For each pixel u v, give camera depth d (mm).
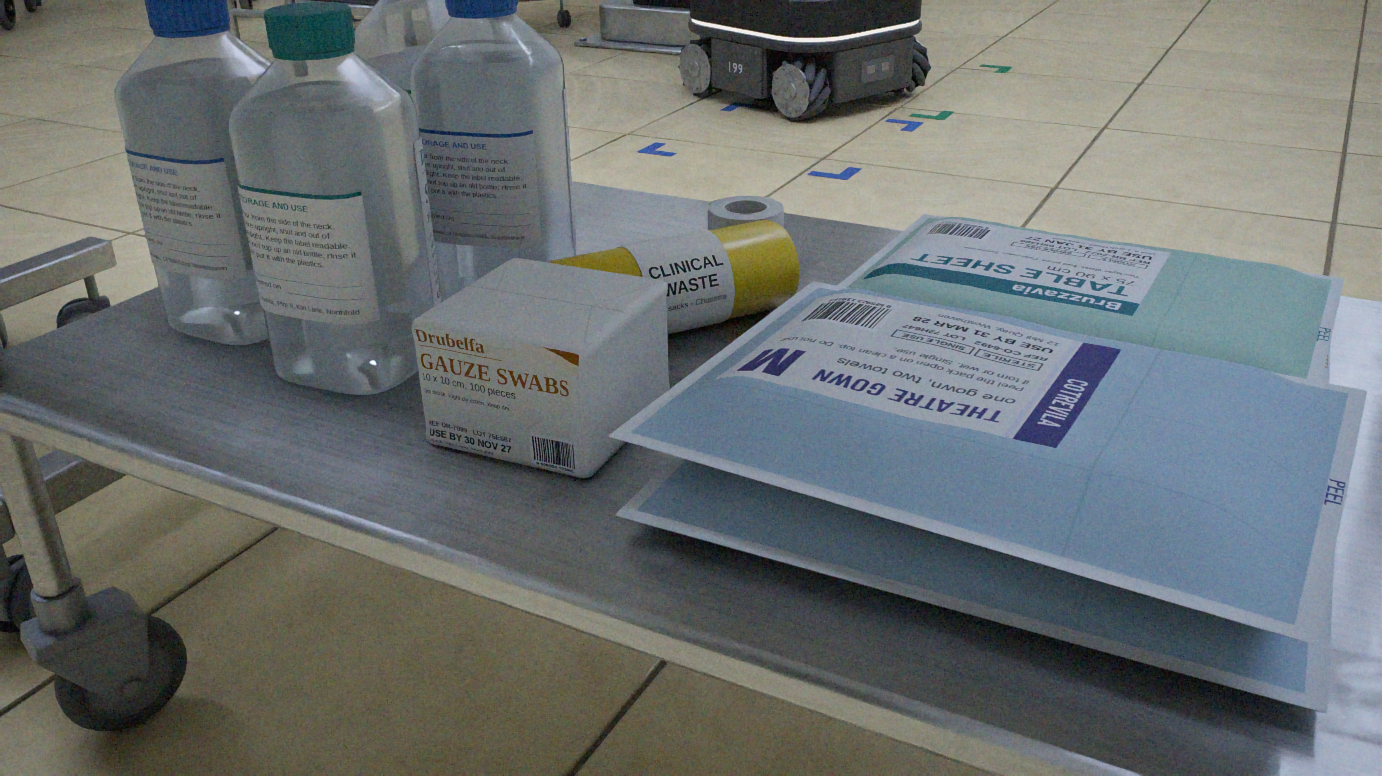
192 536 1104
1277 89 2567
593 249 911
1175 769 422
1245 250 1707
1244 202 1897
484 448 624
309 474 618
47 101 2716
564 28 3403
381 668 931
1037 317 681
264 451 641
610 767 832
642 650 513
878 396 542
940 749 454
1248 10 3428
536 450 610
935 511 486
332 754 849
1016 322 611
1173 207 1882
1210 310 681
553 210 794
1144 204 1898
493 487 603
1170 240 1750
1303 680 443
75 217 1956
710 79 2559
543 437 603
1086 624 472
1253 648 453
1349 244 1718
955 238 794
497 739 859
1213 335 649
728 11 2435
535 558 546
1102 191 1962
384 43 2731
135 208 1992
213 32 709
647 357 641
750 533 535
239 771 836
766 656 483
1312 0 3555
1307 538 464
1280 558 446
